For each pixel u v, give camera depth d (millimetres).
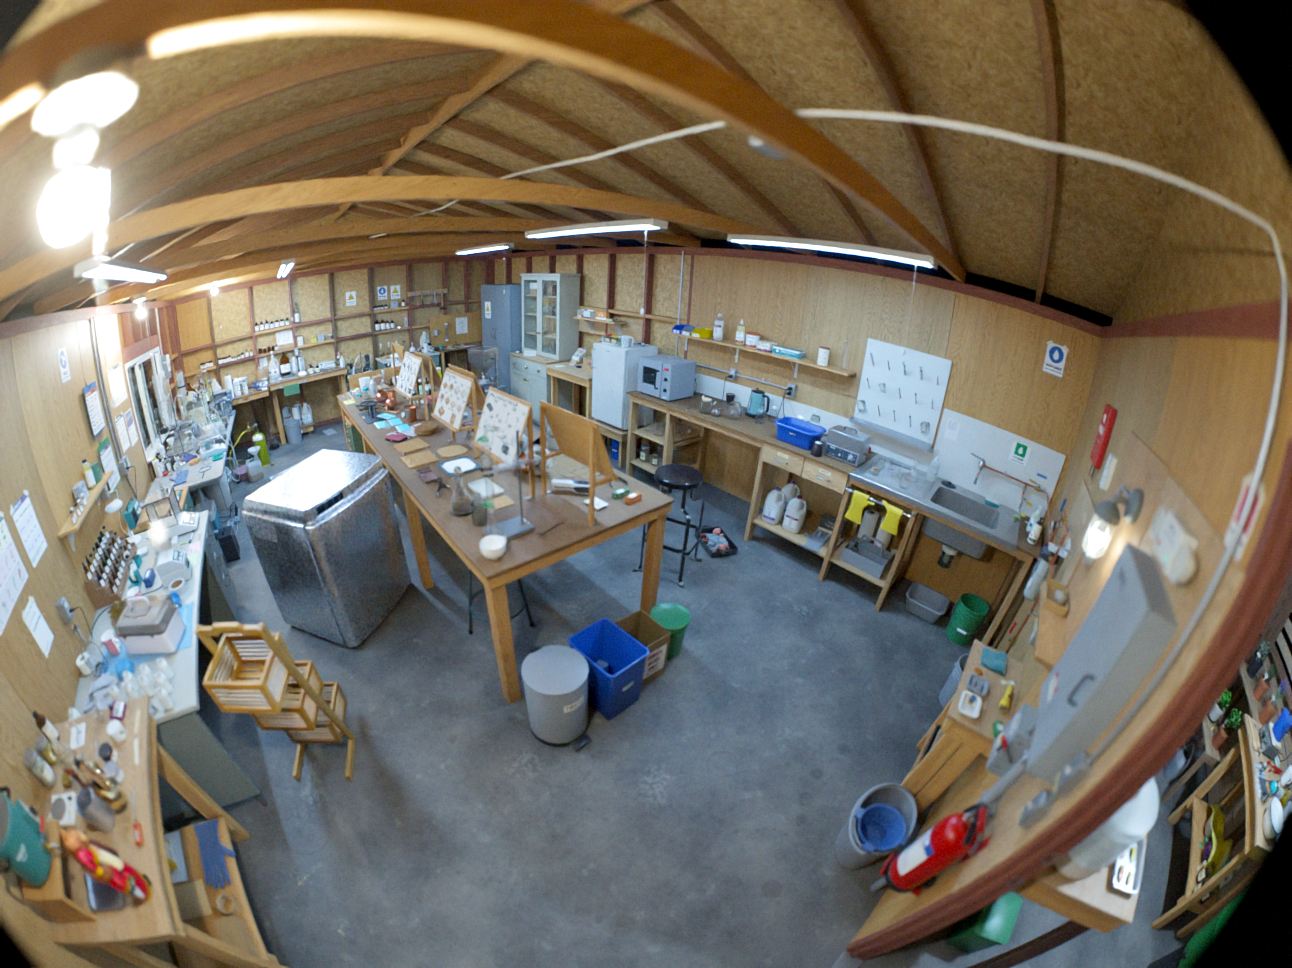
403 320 6371
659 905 1285
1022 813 592
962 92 868
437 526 2173
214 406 3925
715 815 1657
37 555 832
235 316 4599
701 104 545
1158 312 809
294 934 889
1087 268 1348
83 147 116
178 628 1315
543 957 1064
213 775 1170
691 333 4053
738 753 1955
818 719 2107
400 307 6178
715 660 2529
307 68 848
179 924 382
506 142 2477
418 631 2611
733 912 1235
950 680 2038
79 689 870
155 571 1655
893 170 1635
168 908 378
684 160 2373
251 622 2434
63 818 342
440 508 2235
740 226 2455
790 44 1050
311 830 1356
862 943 923
